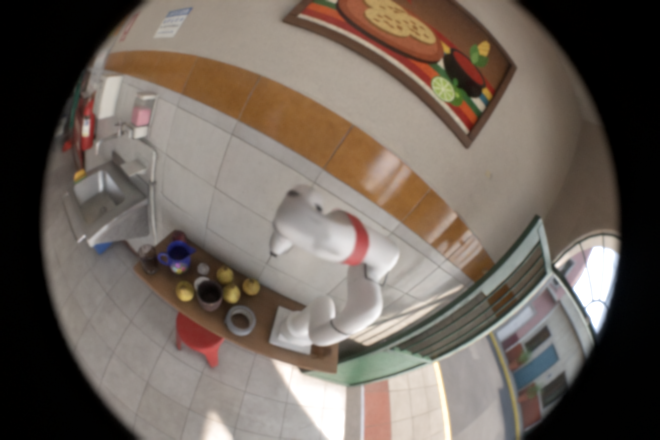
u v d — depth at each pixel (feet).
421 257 1.998
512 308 1.565
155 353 1.690
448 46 0.796
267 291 2.391
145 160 1.491
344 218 1.084
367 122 1.346
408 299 2.427
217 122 1.344
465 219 1.719
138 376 0.920
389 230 1.837
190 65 0.957
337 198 1.696
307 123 1.361
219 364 2.590
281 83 1.179
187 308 1.452
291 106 1.288
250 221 1.894
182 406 1.169
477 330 2.007
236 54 1.000
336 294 2.417
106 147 1.264
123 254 2.446
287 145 1.467
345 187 1.635
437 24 0.671
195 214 1.905
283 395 2.763
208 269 1.948
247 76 1.124
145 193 1.734
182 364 1.993
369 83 1.166
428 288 2.291
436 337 2.704
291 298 2.551
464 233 1.785
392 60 1.001
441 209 1.662
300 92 1.223
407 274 2.152
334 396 3.277
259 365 3.148
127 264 2.422
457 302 1.615
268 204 1.773
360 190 1.639
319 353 2.019
